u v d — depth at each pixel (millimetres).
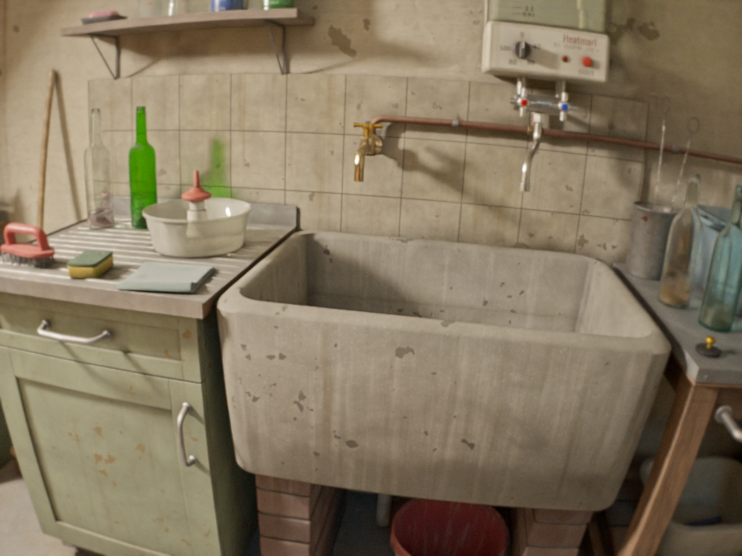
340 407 968
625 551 1013
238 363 974
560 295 1348
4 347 1102
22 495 1558
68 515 1254
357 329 908
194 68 1412
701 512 1322
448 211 1408
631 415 877
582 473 934
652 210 1183
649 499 952
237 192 1490
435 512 1382
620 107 1247
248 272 1102
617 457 911
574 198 1340
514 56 1092
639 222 1221
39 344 1076
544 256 1334
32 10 1426
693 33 1155
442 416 939
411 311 1427
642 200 1317
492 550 1286
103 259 1050
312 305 1468
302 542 1169
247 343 955
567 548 1058
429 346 897
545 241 1387
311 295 1461
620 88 1241
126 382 1059
